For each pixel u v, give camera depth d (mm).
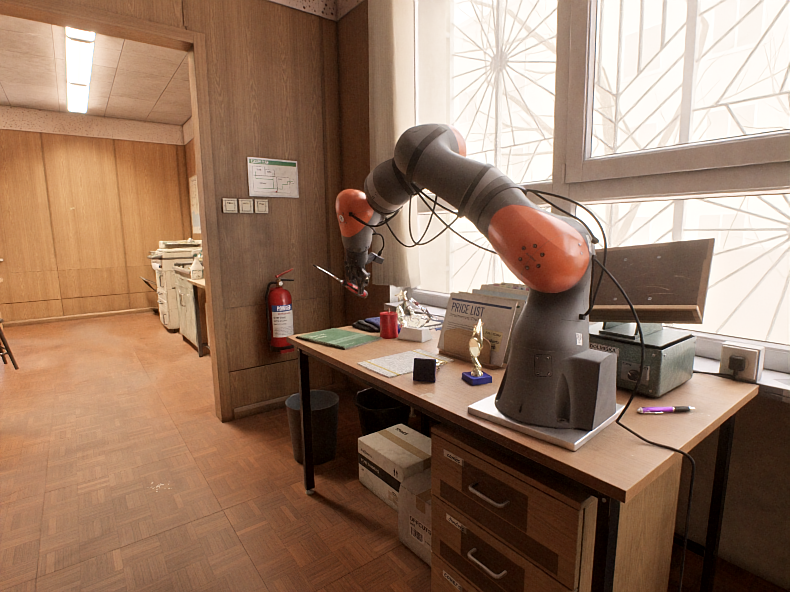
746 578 1397
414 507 1519
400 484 1580
